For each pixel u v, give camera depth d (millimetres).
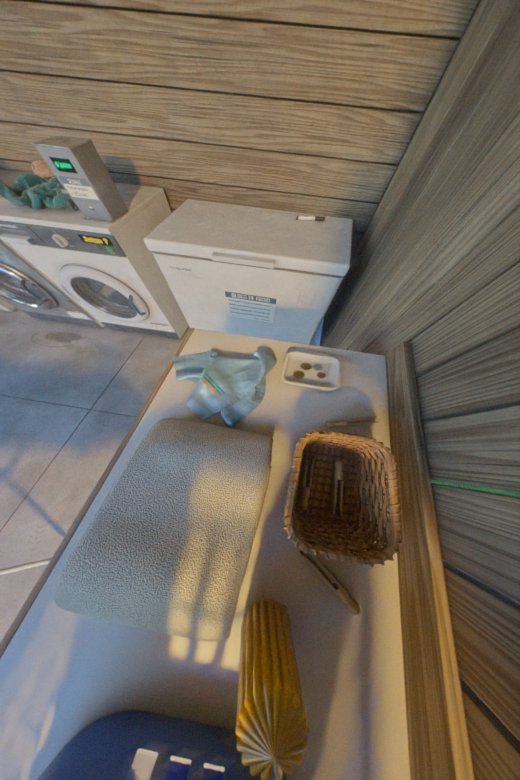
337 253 818
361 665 256
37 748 217
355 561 242
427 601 248
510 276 271
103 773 179
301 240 857
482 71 451
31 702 231
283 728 162
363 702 241
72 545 301
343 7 574
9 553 936
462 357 310
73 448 1173
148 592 232
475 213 360
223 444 335
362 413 427
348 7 573
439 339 367
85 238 859
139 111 819
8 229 877
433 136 604
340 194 967
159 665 248
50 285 1201
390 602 286
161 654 253
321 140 816
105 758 189
